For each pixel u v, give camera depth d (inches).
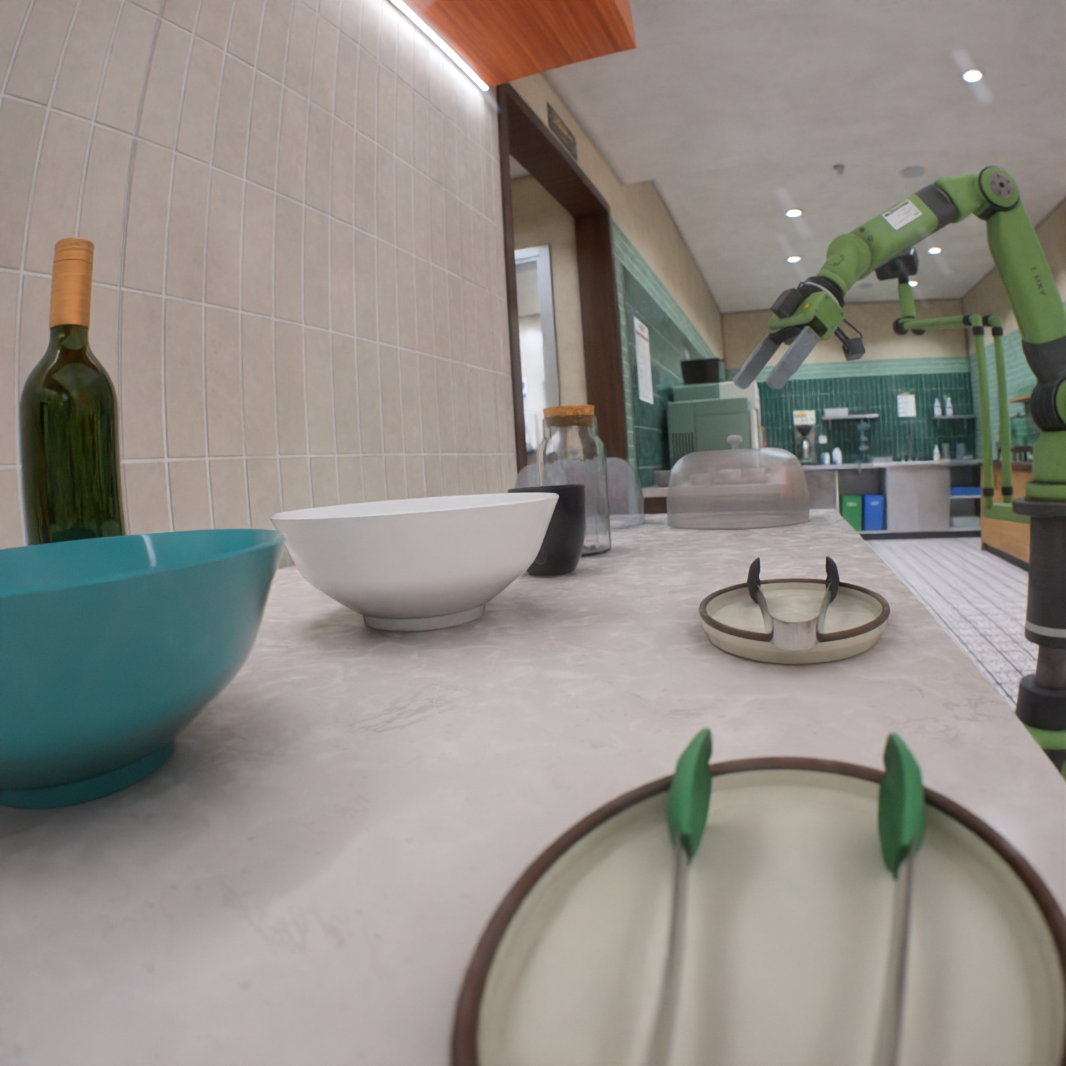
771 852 5.85
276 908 5.51
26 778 6.04
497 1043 3.57
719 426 128.00
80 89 19.02
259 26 28.59
